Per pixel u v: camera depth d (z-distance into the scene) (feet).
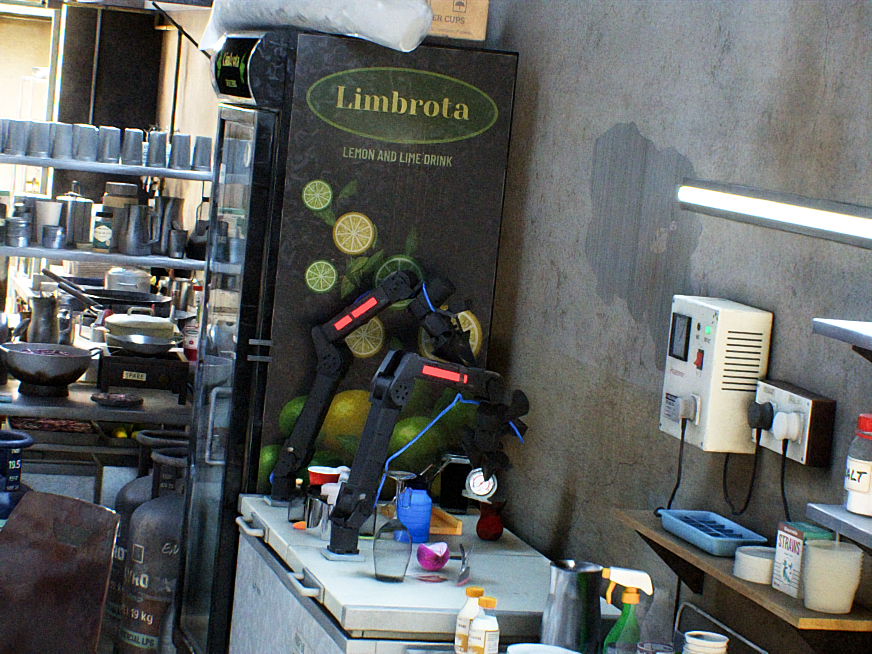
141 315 28.443
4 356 25.754
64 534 25.833
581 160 18.785
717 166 16.031
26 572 18.365
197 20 37.369
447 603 16.084
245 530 18.267
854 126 14.018
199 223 25.971
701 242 16.211
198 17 37.296
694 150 16.458
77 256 27.031
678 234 16.625
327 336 18.888
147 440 24.593
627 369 17.437
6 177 52.514
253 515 18.697
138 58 40.769
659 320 16.857
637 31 17.748
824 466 14.004
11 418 26.645
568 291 18.865
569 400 18.653
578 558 18.187
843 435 13.865
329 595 16.135
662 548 15.692
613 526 17.490
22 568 18.385
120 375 26.069
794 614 13.005
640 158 17.471
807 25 14.774
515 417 17.903
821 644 13.267
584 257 18.548
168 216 27.893
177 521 23.384
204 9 36.741
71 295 33.973
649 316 17.063
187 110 37.698
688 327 15.243
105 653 25.387
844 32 14.247
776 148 15.097
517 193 20.367
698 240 16.267
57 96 40.715
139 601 23.505
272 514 18.683
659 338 16.824
